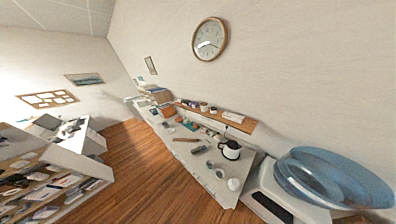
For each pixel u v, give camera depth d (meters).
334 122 0.439
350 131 0.421
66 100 2.030
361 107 0.366
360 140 0.416
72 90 2.042
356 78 0.338
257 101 0.627
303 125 0.528
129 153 1.798
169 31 0.797
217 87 0.788
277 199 0.533
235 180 0.578
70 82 1.981
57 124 1.732
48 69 1.741
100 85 2.333
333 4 0.294
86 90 2.193
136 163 1.588
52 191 0.914
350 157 0.470
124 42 1.584
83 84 2.121
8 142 0.724
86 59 2.018
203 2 0.520
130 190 1.228
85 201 1.155
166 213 1.005
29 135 0.832
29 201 0.891
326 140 0.496
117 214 1.026
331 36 0.326
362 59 0.312
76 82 2.037
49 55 1.695
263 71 0.512
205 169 0.757
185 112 1.500
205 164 0.796
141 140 2.116
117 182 1.331
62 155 0.944
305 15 0.336
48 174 0.881
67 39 1.764
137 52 1.460
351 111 0.387
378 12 0.260
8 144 0.728
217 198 0.901
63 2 1.046
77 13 1.243
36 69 1.657
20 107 1.685
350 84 0.354
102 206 1.099
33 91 1.716
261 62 0.496
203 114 0.862
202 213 0.985
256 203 0.779
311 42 0.359
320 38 0.342
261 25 0.422
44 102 1.841
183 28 0.692
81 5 1.111
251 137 0.846
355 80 0.342
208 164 0.791
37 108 1.810
